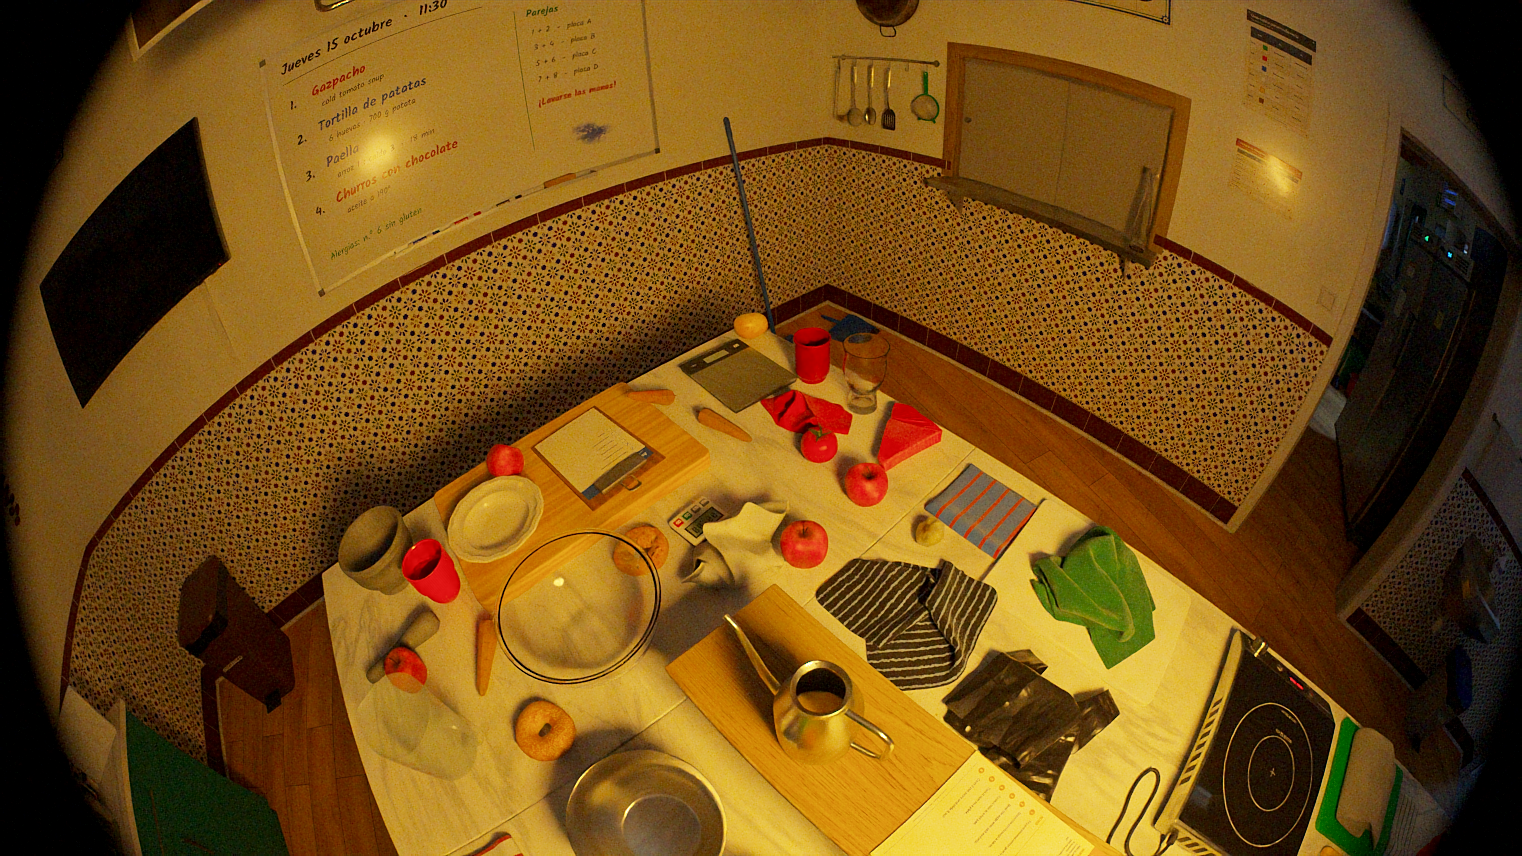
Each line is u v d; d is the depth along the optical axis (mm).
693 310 2529
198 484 998
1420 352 884
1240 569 1557
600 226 1939
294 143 861
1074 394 2187
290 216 993
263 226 922
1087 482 2017
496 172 1498
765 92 2088
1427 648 613
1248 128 934
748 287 2704
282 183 899
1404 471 1026
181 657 942
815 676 449
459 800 476
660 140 1901
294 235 1039
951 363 2689
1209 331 1487
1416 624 715
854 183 2547
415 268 1461
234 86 541
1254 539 1651
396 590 715
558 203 1758
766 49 1938
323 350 1312
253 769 933
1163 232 1459
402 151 1193
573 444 936
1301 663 1142
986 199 1883
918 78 1899
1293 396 1246
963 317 2495
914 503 843
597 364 2289
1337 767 297
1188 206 1321
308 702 1260
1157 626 606
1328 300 958
